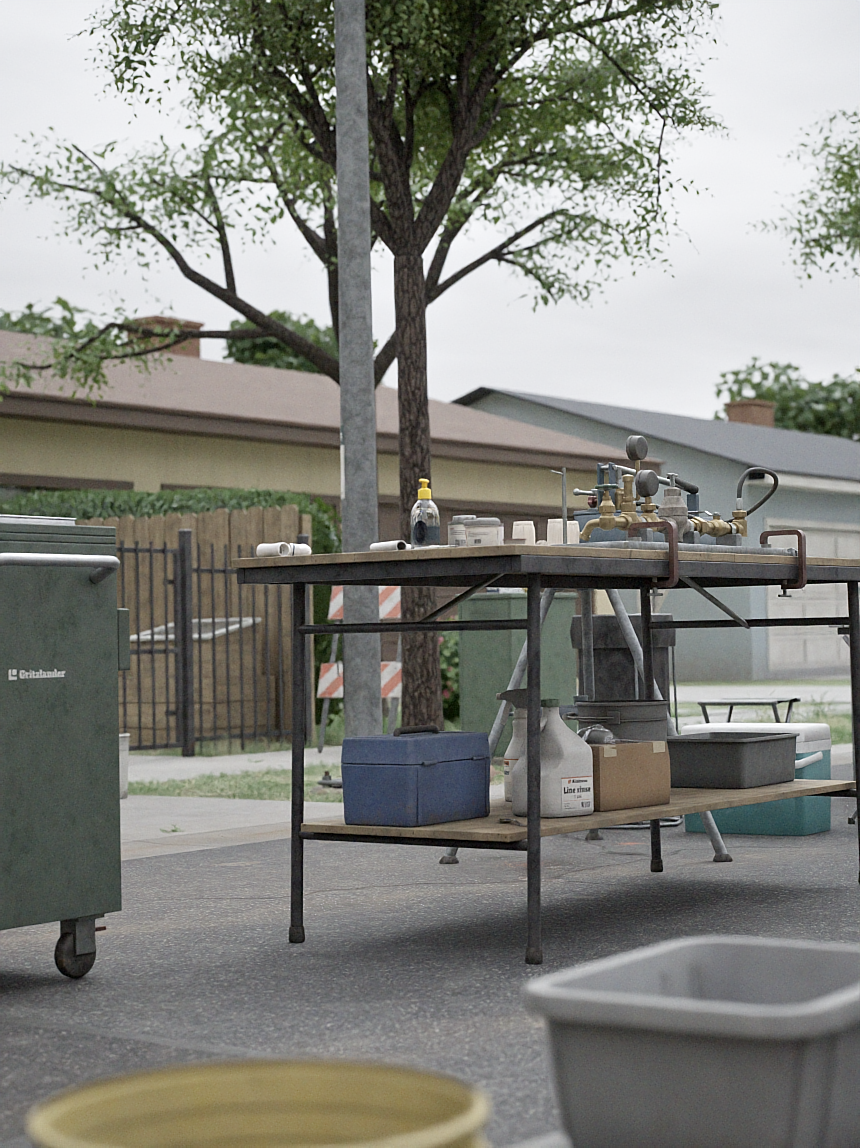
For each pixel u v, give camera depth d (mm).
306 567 4597
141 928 5025
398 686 12281
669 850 6595
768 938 4657
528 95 11041
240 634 12711
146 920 5169
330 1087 1527
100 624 4302
